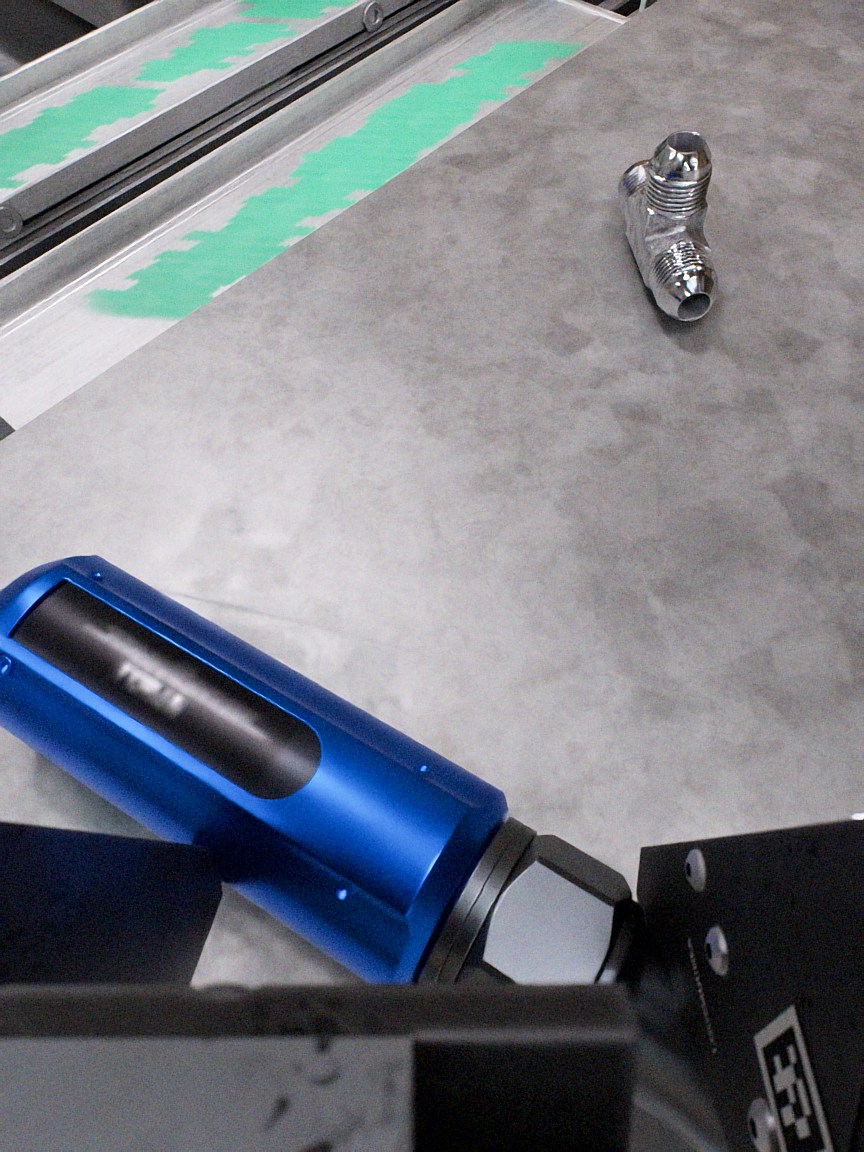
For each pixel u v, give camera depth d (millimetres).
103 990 51
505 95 485
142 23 544
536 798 184
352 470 234
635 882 173
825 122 306
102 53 537
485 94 487
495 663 201
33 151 484
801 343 250
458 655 203
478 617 208
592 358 251
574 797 183
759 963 99
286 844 141
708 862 117
